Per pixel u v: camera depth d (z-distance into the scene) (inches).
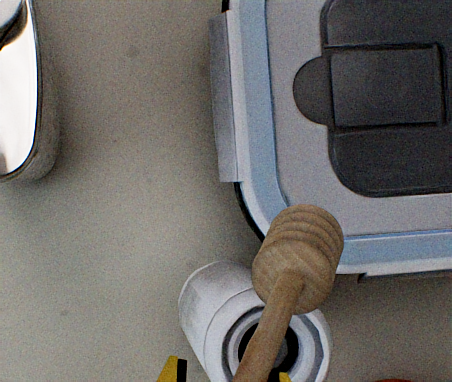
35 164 11.82
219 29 13.94
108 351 17.02
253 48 13.70
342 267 14.12
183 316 15.12
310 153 14.01
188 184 16.93
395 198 14.21
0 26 10.29
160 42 16.67
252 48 13.70
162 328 17.09
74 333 16.93
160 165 16.85
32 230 16.70
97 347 17.00
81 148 16.68
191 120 16.85
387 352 17.58
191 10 16.68
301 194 14.05
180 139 16.85
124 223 16.87
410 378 17.67
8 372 16.86
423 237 14.20
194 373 17.22
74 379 17.00
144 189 16.86
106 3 16.51
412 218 14.26
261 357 8.89
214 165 16.96
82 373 17.00
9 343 16.82
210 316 12.45
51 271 16.80
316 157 14.03
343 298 17.41
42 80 11.07
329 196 14.10
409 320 17.58
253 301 11.89
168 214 16.94
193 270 17.07
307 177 14.04
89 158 16.71
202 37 16.74
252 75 13.73
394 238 14.16
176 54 16.72
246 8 13.64
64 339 16.92
